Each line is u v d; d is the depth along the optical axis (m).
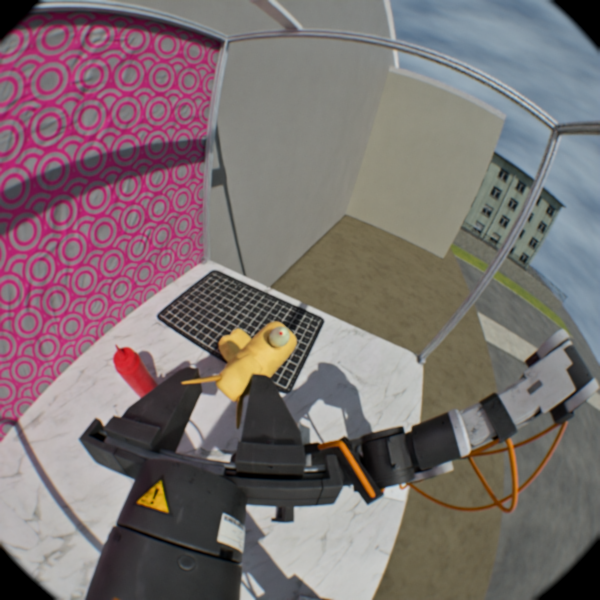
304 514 0.294
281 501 0.081
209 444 0.370
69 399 0.315
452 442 0.157
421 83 2.067
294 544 0.241
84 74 0.143
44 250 0.251
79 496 0.174
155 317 0.576
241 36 0.316
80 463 0.228
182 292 0.677
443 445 0.161
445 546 0.507
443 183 2.833
